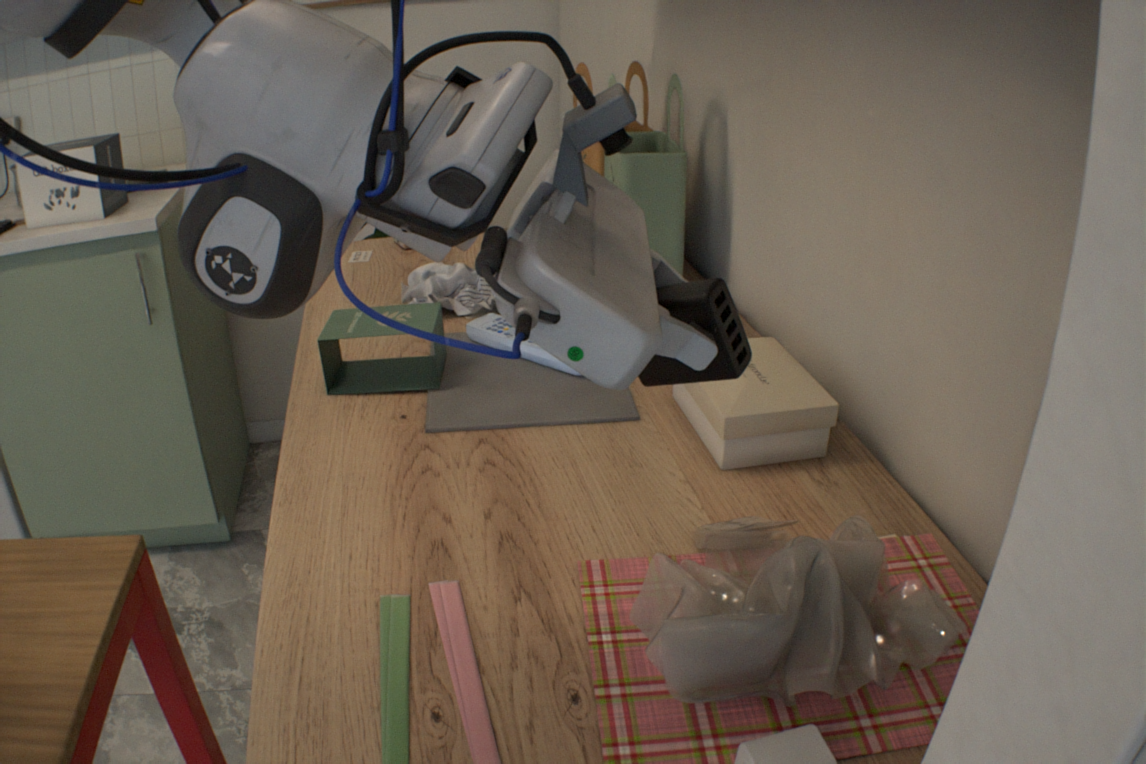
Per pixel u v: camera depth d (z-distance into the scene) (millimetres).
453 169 388
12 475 1921
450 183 401
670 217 1222
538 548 755
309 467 871
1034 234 605
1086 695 116
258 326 2500
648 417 957
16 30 394
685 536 767
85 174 1681
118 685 1713
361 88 408
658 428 935
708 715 578
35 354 1799
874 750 538
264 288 457
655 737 562
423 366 1063
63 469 1945
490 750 554
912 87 738
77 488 1977
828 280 971
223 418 2298
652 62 1505
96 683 642
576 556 744
